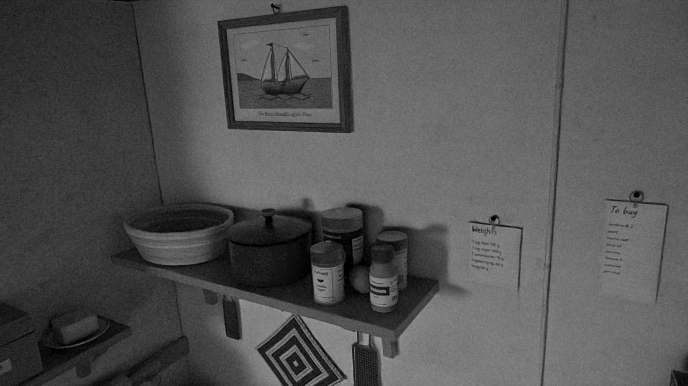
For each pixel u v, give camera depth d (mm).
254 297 854
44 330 1006
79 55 1016
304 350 1078
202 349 1299
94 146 1063
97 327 1003
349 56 854
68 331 956
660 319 698
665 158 646
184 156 1145
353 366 1013
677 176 644
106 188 1097
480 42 733
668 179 651
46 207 988
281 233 871
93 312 1005
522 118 728
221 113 1049
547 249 748
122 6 1089
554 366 798
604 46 651
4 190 918
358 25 830
